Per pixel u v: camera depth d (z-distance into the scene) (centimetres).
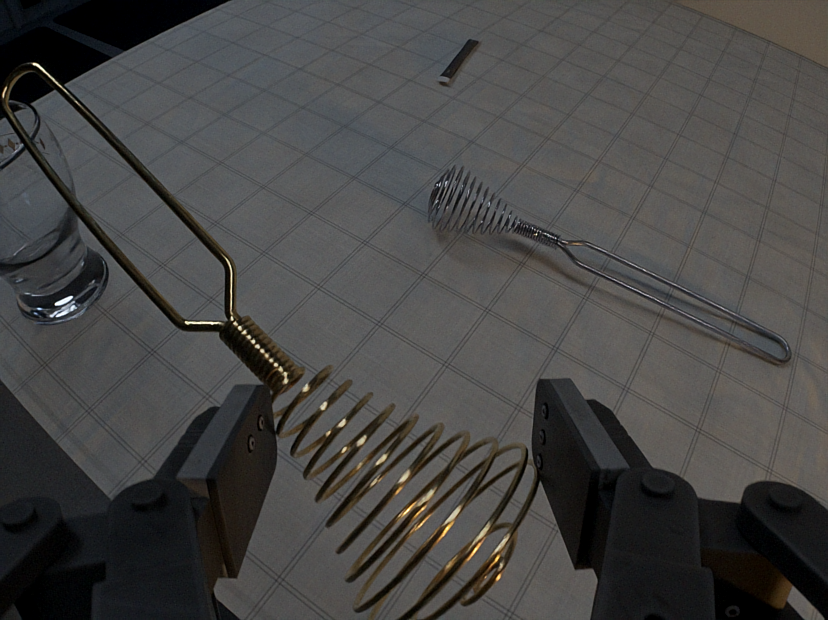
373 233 37.7
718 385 32.0
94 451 26.9
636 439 29.5
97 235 13.4
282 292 34.1
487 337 33.1
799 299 36.9
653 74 55.3
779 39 64.7
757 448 29.5
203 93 47.3
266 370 12.3
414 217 39.0
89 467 26.3
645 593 5.1
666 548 6.4
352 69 51.0
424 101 48.3
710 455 29.1
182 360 30.6
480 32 57.7
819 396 31.9
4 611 5.5
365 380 30.8
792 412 31.1
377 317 33.5
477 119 47.1
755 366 33.1
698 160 46.2
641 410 30.7
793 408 31.3
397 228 38.2
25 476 96.5
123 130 43.5
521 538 25.9
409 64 52.2
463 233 38.3
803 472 28.7
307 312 33.3
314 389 13.5
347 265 35.8
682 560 6.1
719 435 29.9
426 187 41.0
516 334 33.4
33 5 200.4
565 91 51.3
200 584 5.2
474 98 49.1
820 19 59.8
